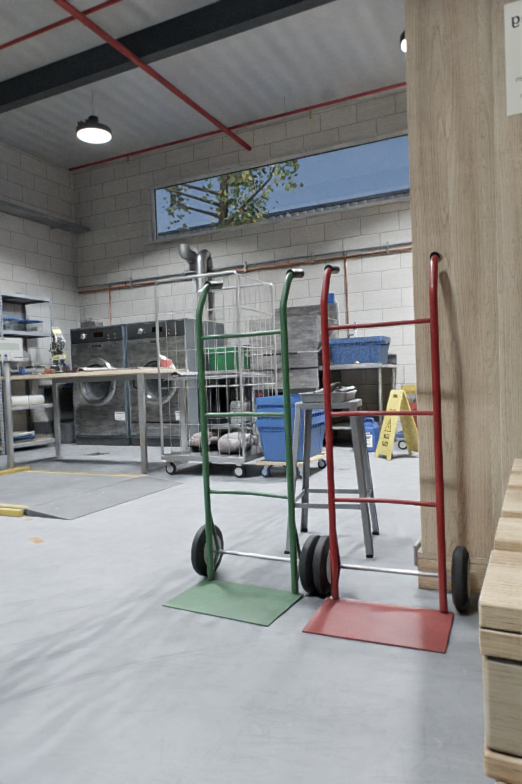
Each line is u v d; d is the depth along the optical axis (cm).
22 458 615.9
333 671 146.2
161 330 668.5
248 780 107.6
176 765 112.6
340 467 471.8
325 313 187.5
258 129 704.8
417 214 195.4
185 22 483.9
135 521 313.9
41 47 524.6
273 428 428.9
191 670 149.5
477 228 187.3
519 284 171.4
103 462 558.8
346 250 658.2
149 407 680.8
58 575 229.0
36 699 138.5
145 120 678.2
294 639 164.9
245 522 302.3
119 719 128.9
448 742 116.4
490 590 47.3
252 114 673.5
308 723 124.6
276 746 117.3
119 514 332.3
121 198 799.5
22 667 154.6
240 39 524.2
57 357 540.0
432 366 174.9
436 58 190.8
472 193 187.6
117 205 803.0
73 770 112.4
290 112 631.1
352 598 193.6
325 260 670.2
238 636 168.2
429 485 197.2
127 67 520.2
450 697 132.5
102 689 141.9
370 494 262.1
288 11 449.6
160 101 633.8
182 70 572.5
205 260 729.4
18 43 517.1
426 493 197.7
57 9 472.6
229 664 151.9
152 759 114.7
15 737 123.7
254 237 712.8
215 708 131.7
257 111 666.4
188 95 622.9
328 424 188.7
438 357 174.2
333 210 662.2
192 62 558.9
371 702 131.7
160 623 179.5
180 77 585.5
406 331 636.4
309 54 552.9
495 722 45.1
